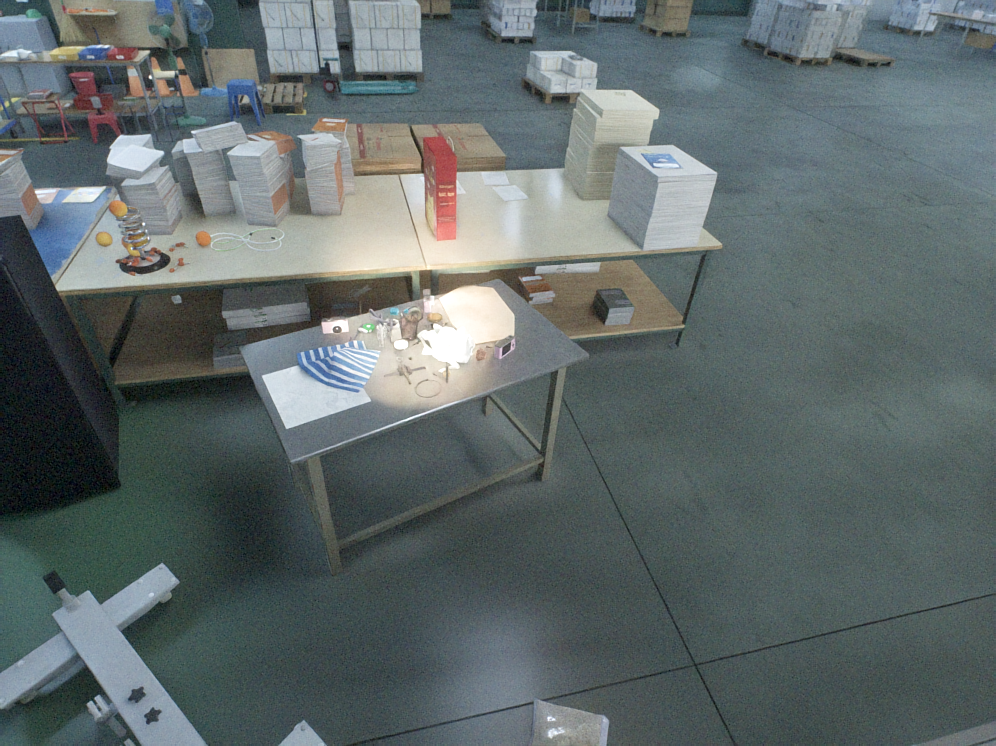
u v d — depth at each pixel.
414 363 2.303
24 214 3.092
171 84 8.454
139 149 3.130
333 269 2.944
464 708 2.059
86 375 2.661
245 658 2.160
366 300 3.819
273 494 2.763
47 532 2.542
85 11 7.571
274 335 3.467
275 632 2.242
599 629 2.311
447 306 2.633
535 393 3.432
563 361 2.357
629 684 2.149
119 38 7.895
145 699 1.849
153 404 3.210
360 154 4.182
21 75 6.731
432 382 2.216
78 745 1.913
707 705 2.103
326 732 1.979
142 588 2.197
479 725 2.018
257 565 2.464
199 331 3.465
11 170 2.993
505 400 3.371
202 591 2.360
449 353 2.324
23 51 6.228
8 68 7.534
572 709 2.049
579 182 3.857
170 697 1.863
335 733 1.978
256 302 3.478
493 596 2.402
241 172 3.105
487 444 3.086
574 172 3.947
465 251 3.164
